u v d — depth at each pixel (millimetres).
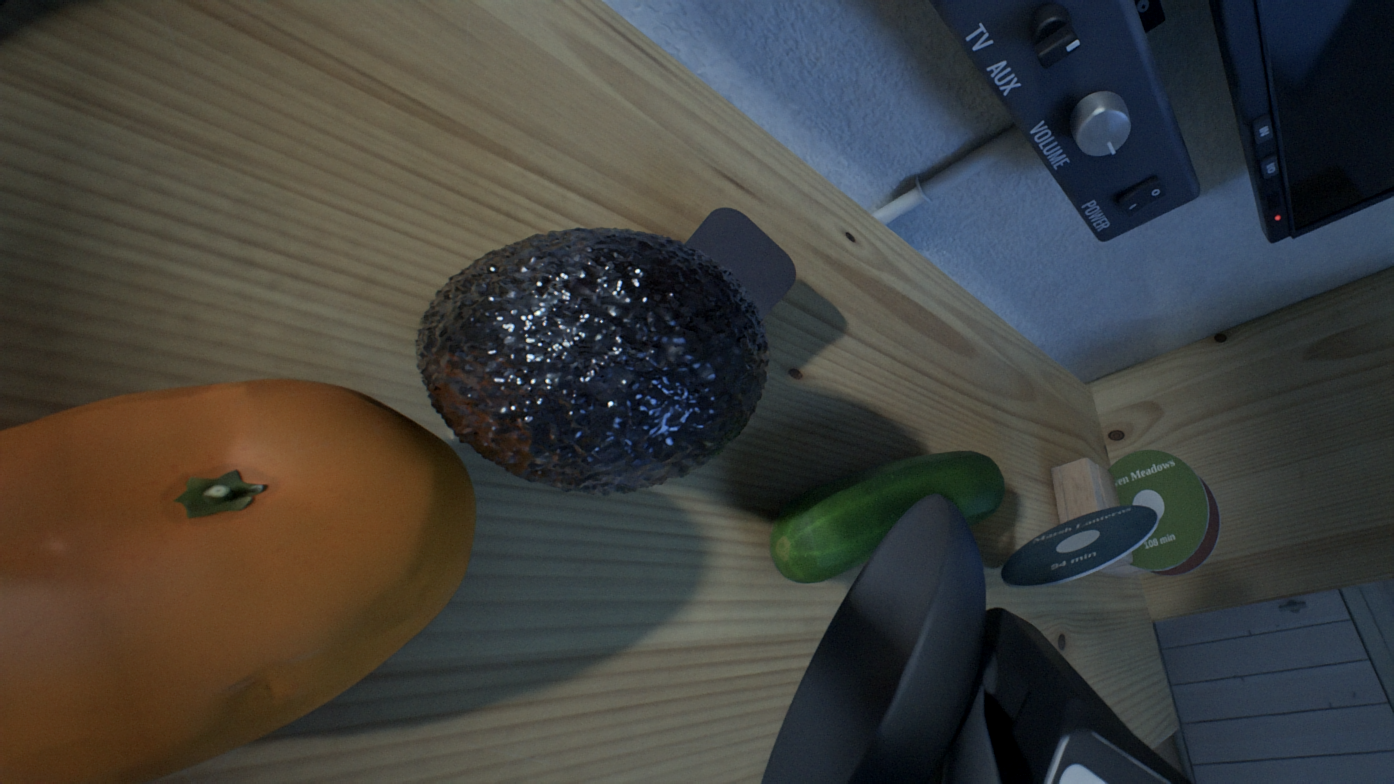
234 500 91
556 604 156
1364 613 1684
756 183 307
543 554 158
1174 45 369
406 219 161
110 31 126
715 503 210
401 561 103
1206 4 347
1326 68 316
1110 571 526
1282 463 637
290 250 138
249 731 89
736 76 341
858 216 392
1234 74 312
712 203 271
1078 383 718
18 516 76
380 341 146
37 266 107
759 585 212
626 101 250
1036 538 405
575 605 160
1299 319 698
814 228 339
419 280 158
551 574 158
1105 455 695
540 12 229
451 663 134
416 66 180
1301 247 603
